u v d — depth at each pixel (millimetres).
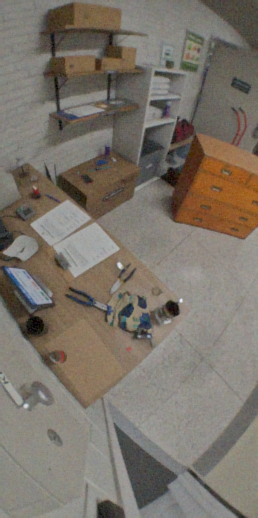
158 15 597
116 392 1309
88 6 341
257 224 1688
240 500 310
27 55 646
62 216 1078
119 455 431
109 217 2041
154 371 1382
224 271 1786
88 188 1594
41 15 400
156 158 1951
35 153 1358
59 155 1536
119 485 247
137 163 1760
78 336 794
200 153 1322
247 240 1986
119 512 137
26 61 684
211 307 1618
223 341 1473
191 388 1305
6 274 731
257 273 1785
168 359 1423
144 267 945
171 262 1816
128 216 2054
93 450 371
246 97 1359
